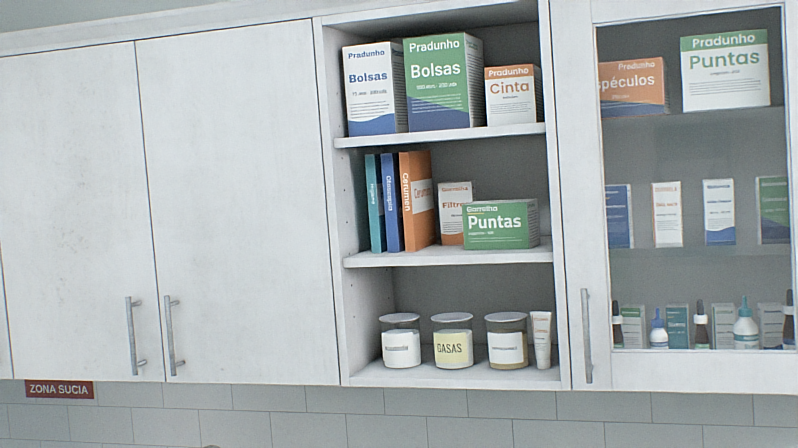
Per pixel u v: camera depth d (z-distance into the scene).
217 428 2.246
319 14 1.709
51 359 1.990
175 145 1.838
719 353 1.531
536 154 1.901
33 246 1.978
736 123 1.768
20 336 2.012
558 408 1.960
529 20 1.851
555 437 1.968
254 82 1.767
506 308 1.953
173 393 2.279
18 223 1.985
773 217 1.575
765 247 1.772
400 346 1.791
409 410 2.074
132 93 1.860
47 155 1.943
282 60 1.744
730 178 1.623
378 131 1.757
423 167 1.853
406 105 1.806
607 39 1.833
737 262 1.791
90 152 1.907
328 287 1.756
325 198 1.743
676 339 1.752
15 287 2.004
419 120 1.710
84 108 1.902
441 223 1.855
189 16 1.781
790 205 1.477
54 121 1.929
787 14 1.449
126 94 1.865
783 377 1.501
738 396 1.837
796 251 1.477
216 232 1.826
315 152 1.739
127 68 1.858
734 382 1.527
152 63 1.838
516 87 1.653
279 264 1.786
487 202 1.747
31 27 2.326
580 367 1.610
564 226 1.596
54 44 1.907
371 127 1.762
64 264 1.955
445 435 2.051
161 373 1.900
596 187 1.572
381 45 1.738
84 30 1.863
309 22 1.718
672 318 1.751
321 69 1.719
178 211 1.850
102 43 1.872
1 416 2.467
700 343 1.620
